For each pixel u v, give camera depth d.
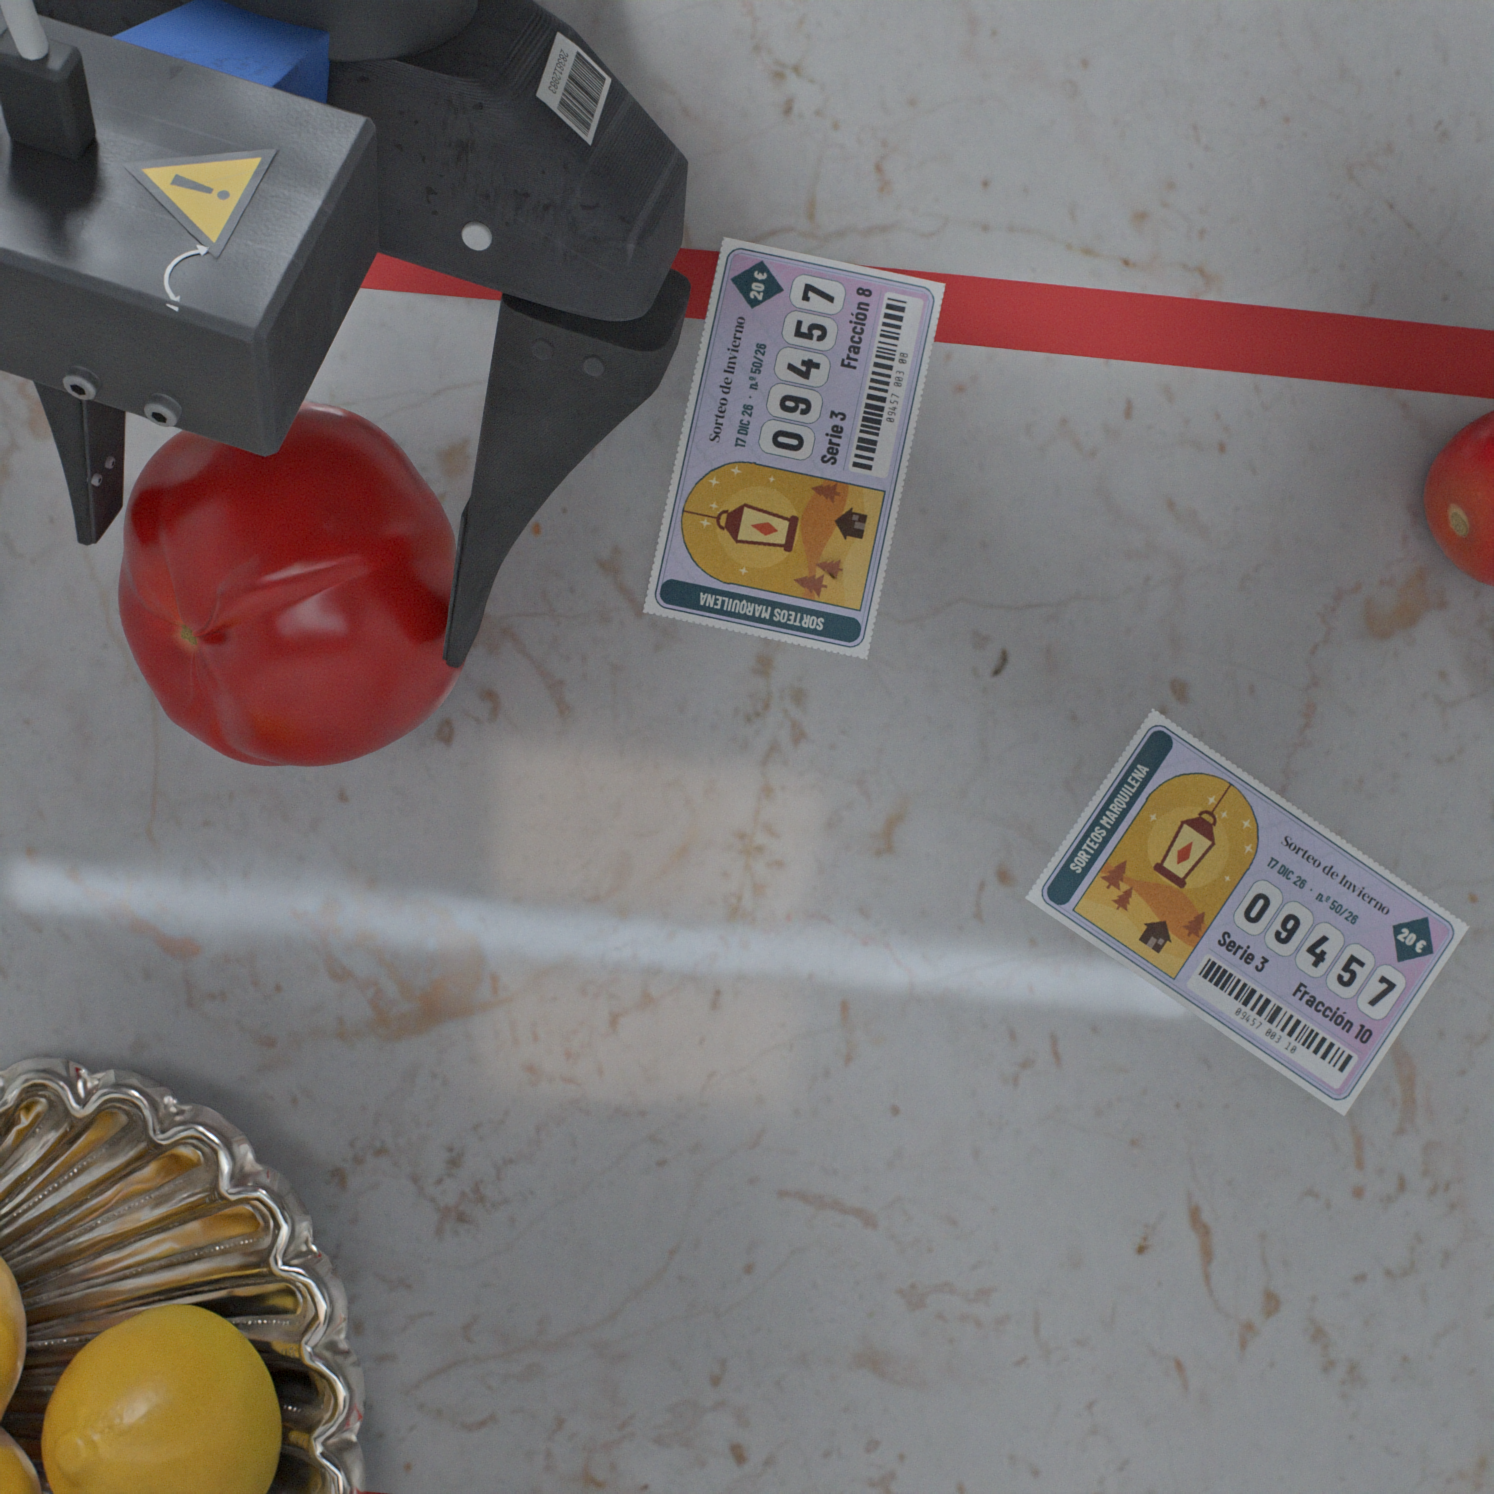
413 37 0.348
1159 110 0.580
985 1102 0.570
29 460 0.574
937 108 0.579
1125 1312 0.568
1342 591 0.575
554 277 0.371
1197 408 0.577
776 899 0.571
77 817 0.570
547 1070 0.569
